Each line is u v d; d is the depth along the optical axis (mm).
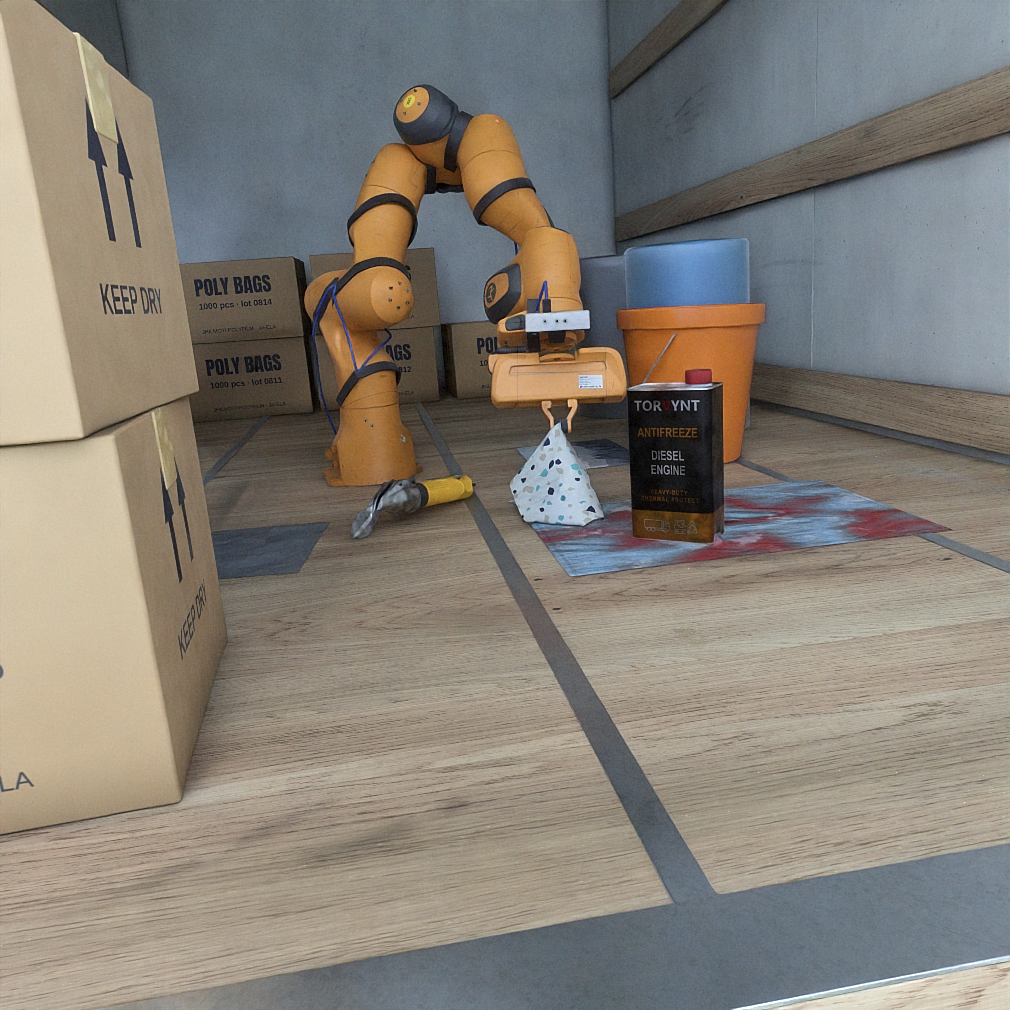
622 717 631
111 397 544
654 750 582
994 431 1335
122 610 525
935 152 1415
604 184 3197
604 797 532
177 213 2983
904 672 669
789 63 1858
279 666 770
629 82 2849
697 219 2417
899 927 406
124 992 406
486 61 3034
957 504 1133
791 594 853
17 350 473
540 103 3095
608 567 974
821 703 630
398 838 507
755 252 2111
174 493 663
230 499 1514
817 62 1749
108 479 507
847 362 1756
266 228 3040
